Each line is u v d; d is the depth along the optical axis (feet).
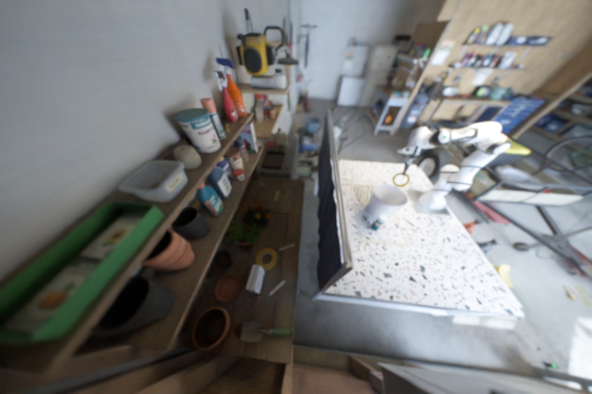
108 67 1.302
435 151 8.083
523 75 10.811
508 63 10.002
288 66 6.855
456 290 3.219
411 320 4.740
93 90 1.224
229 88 2.687
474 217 7.443
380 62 14.956
